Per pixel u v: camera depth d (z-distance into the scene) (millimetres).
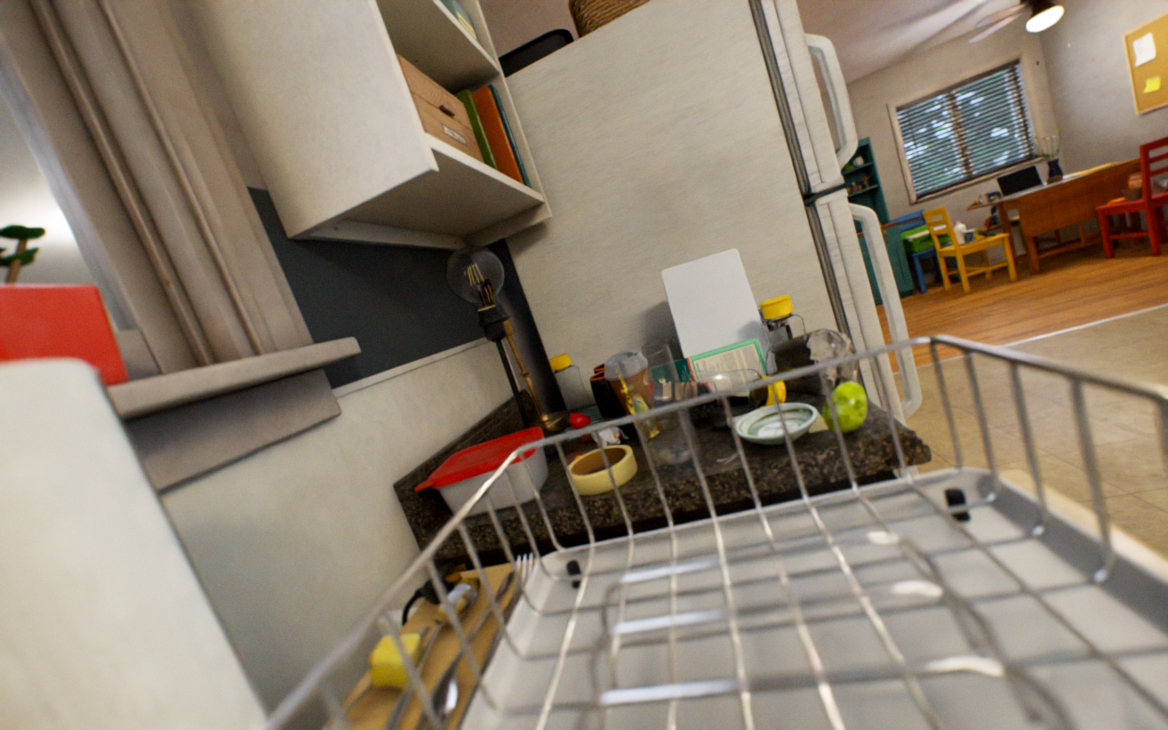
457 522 266
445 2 820
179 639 180
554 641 321
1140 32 3665
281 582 431
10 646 143
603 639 195
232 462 422
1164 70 3583
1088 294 3152
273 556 432
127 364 407
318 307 573
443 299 867
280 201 550
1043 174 4772
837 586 282
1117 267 3502
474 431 807
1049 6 3620
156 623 174
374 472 579
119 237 430
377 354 649
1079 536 245
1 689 140
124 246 432
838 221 884
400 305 734
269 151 539
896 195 5107
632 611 323
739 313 801
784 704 223
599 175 967
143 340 424
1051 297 3352
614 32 904
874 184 5003
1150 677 183
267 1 500
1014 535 274
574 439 807
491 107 881
